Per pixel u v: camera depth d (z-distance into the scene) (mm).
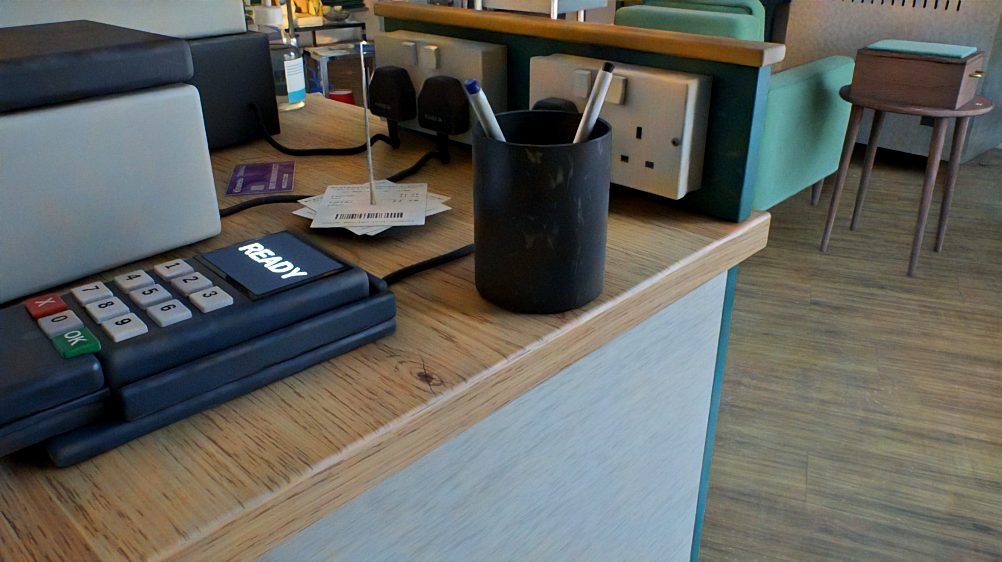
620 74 568
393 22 776
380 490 382
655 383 568
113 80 467
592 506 553
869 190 3414
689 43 552
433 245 545
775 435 1845
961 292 2516
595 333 463
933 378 2062
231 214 600
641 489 604
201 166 525
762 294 2511
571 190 422
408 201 590
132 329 351
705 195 591
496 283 454
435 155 700
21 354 338
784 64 3810
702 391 635
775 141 2647
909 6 3324
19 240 453
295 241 448
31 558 285
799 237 2938
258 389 384
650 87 554
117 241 496
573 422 499
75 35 503
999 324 2324
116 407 353
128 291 390
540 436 475
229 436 350
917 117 3430
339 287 408
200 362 358
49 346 344
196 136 516
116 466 332
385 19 783
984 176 3580
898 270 2669
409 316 451
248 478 324
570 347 448
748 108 545
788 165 2781
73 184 466
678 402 607
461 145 763
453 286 487
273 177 679
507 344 422
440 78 682
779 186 2778
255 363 376
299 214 569
